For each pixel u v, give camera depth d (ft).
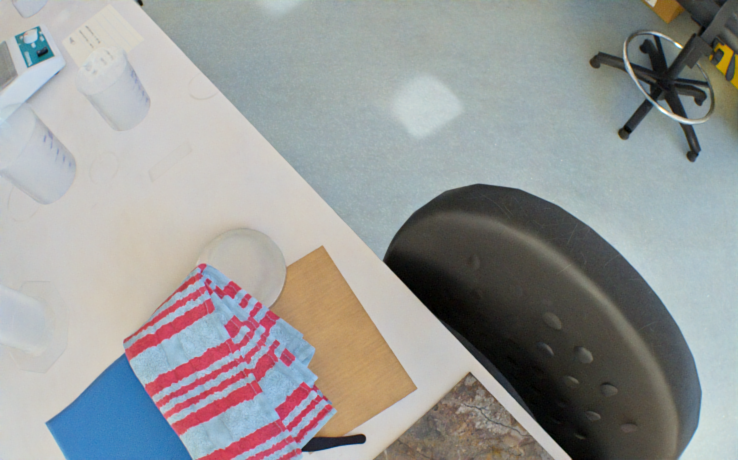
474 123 5.265
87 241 1.711
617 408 1.264
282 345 1.492
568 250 1.170
